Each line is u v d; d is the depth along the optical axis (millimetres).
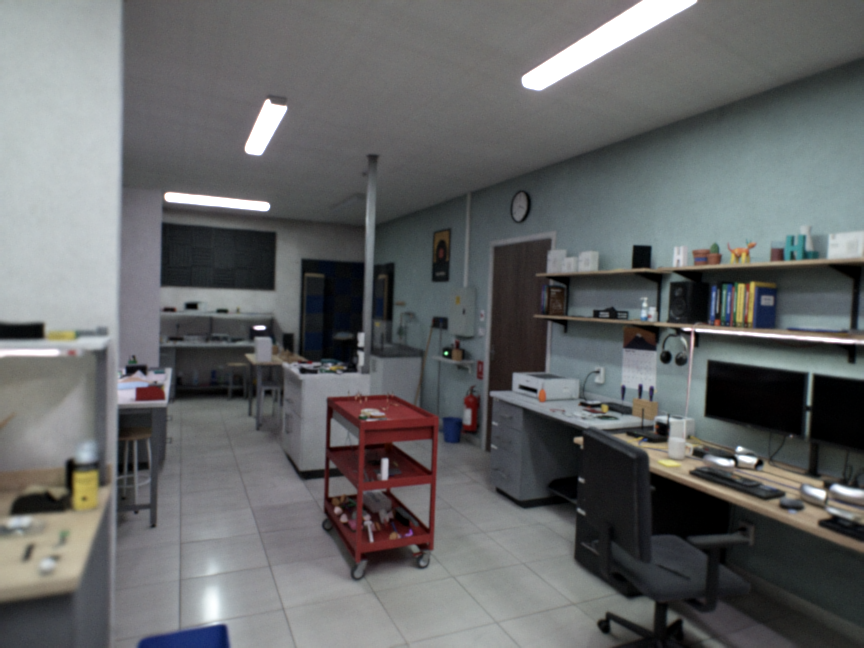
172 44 2681
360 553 2896
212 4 2295
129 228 5107
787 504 2132
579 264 4089
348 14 2335
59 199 1693
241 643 2359
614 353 3965
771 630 2606
